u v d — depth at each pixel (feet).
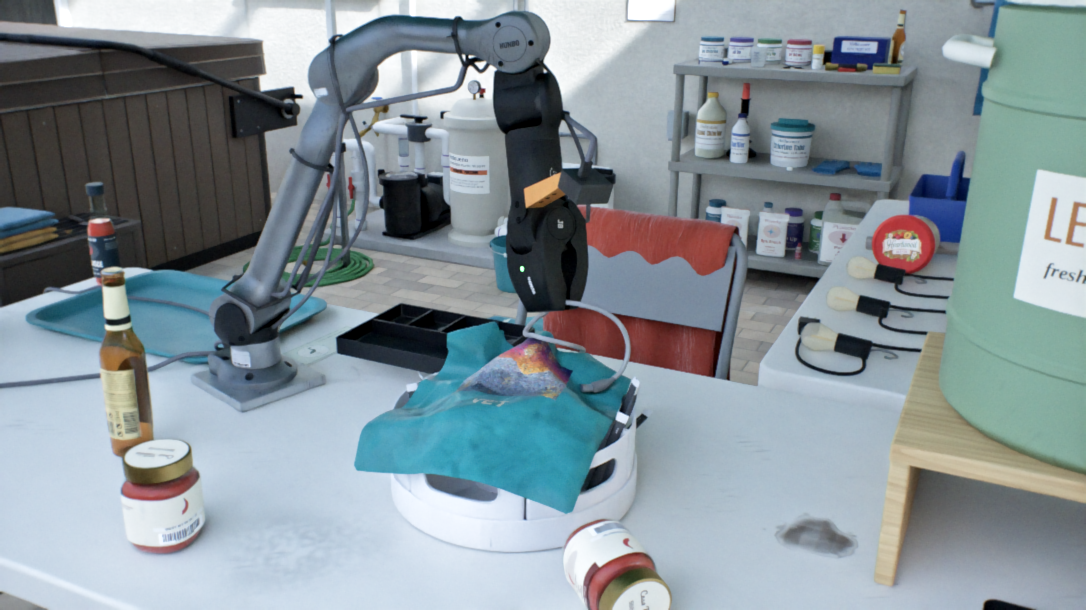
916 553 3.276
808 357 4.867
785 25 13.586
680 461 3.849
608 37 14.762
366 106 3.839
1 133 11.164
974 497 3.621
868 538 3.356
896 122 12.130
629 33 14.600
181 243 13.812
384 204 14.990
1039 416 2.735
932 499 3.603
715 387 4.516
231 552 3.245
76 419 4.161
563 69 15.240
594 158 15.370
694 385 4.535
